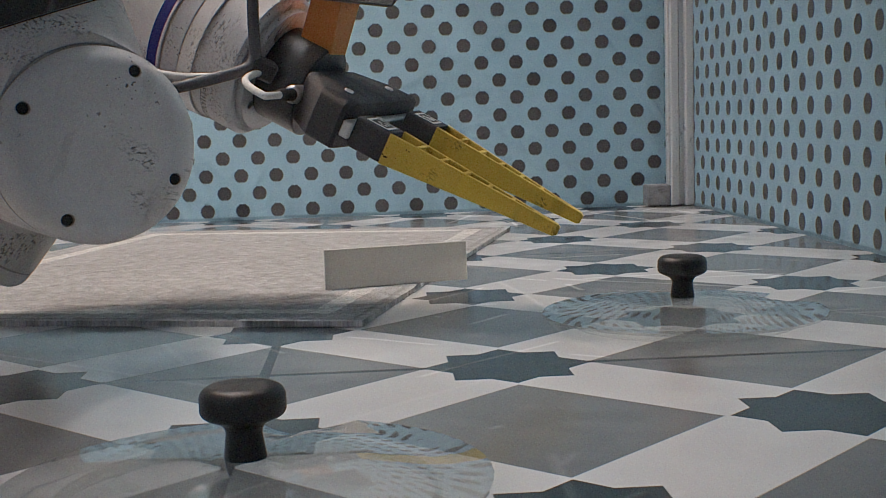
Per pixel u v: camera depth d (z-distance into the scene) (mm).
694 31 1533
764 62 1269
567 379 572
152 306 818
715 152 1460
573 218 755
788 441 456
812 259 983
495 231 1261
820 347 629
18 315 798
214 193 1551
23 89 587
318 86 718
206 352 669
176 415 527
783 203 1227
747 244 1103
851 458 432
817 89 1123
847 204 1063
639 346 646
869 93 1008
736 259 999
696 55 1528
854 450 442
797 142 1180
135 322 761
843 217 1073
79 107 598
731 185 1400
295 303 811
